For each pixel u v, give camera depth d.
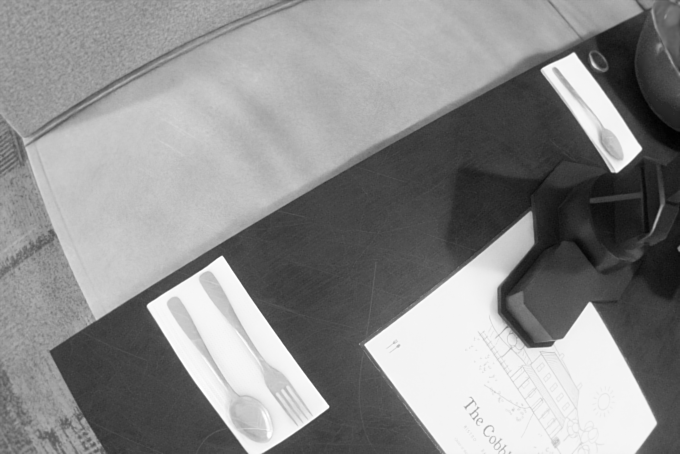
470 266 0.574
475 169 0.615
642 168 0.496
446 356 0.539
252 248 0.541
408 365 0.529
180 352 0.490
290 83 0.955
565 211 0.587
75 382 0.463
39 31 0.603
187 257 0.826
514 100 0.660
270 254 0.542
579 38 1.149
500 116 0.647
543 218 0.600
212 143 0.892
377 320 0.540
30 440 1.022
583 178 0.631
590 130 0.668
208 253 0.532
